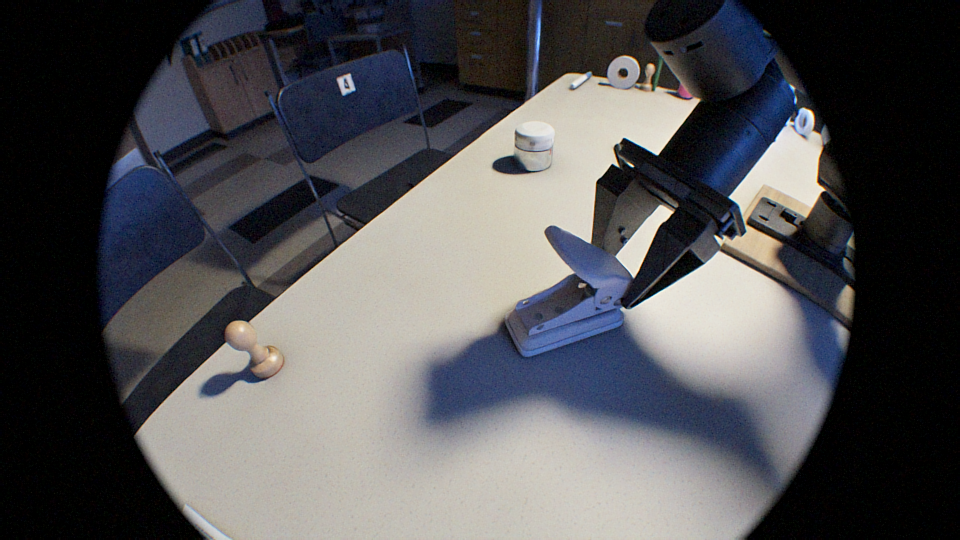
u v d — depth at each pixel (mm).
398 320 327
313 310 341
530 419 254
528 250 389
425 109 2776
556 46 2306
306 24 2390
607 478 220
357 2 3407
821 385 245
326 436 250
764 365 268
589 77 841
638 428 243
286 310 342
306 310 341
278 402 270
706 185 201
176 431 249
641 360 283
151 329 1249
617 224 270
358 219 947
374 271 377
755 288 330
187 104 2448
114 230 536
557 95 761
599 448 235
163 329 1248
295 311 341
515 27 2364
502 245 397
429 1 3120
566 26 2177
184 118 2475
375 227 434
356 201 1013
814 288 311
